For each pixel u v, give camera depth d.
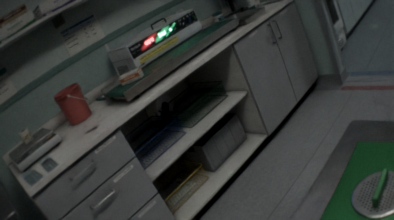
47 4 1.697
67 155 1.429
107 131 1.520
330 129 2.296
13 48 1.754
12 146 1.763
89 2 2.101
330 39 2.623
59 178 1.372
